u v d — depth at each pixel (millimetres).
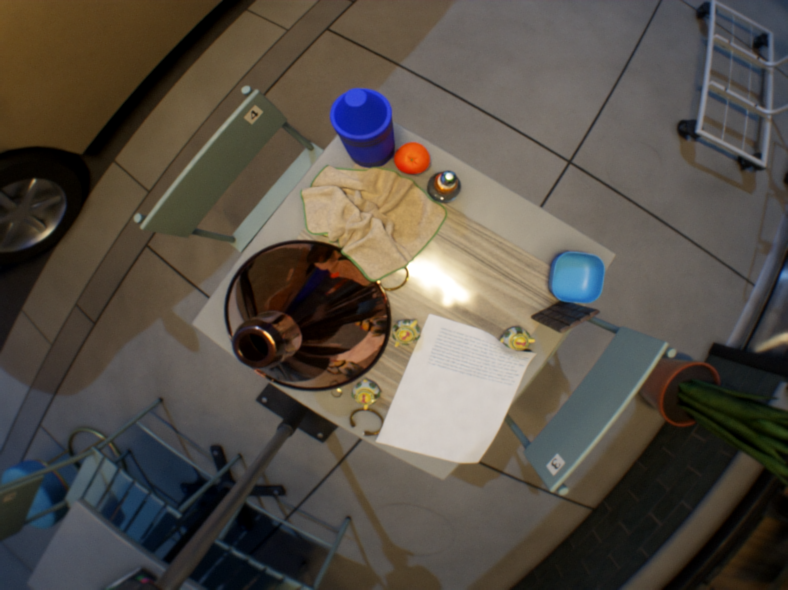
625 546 885
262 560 1109
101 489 797
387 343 657
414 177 733
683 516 818
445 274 692
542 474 577
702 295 1370
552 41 1625
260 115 745
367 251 682
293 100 1563
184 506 839
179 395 1291
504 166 1498
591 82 1580
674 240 1425
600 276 654
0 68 795
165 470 1205
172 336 1347
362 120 529
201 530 474
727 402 827
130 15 1101
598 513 1123
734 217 1442
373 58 1604
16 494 531
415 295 684
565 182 1482
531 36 1630
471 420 629
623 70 1599
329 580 1090
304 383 614
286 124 863
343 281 636
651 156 1505
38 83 940
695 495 850
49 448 1192
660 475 1048
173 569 358
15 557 978
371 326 633
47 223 1324
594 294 651
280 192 1017
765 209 1448
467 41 1622
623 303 1373
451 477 1224
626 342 679
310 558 1120
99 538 532
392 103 1557
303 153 1040
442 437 621
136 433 1241
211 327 669
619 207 1458
